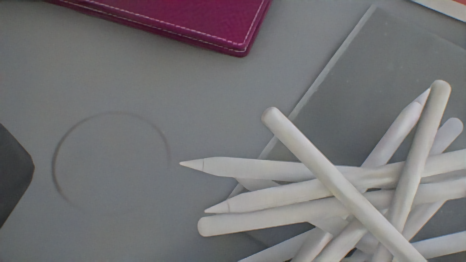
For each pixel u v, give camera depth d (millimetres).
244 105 649
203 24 662
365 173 552
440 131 594
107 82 662
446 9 670
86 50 673
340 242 548
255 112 646
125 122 648
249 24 662
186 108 650
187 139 640
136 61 668
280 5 681
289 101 648
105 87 660
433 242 584
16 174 377
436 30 666
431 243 584
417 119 597
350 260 577
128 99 655
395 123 594
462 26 666
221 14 665
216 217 552
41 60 672
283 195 544
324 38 668
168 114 649
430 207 579
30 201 627
